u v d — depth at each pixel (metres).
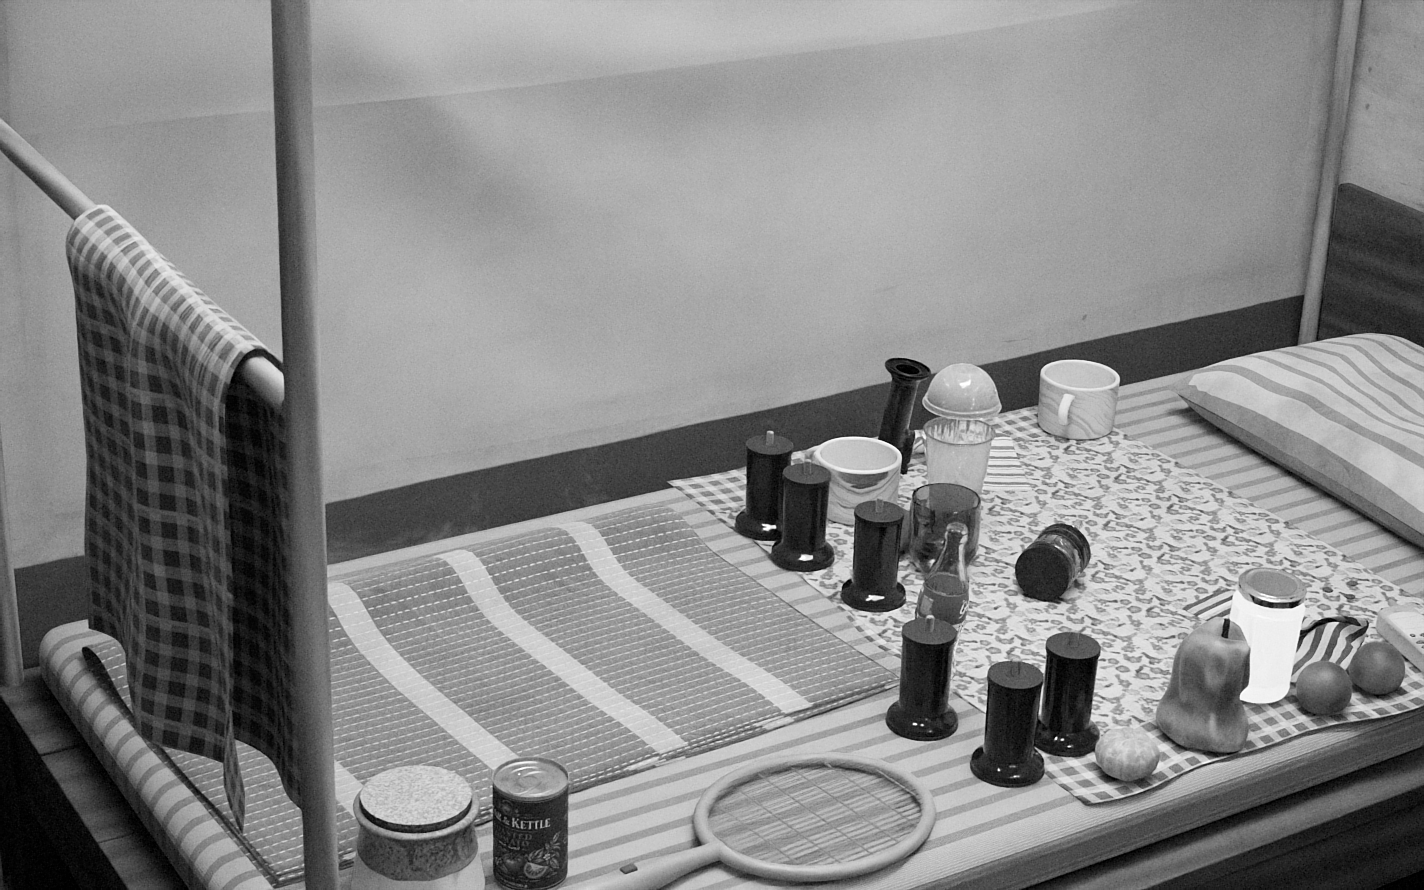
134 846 2.331
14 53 2.404
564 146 2.777
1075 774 2.366
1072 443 3.084
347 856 2.188
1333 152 3.363
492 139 2.725
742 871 2.199
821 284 3.043
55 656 2.530
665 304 2.930
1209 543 2.837
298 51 1.570
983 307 3.197
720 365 3.006
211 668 1.958
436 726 2.398
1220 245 3.386
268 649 1.951
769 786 2.332
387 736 2.378
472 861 2.115
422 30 2.631
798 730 2.428
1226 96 3.290
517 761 2.169
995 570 2.757
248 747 2.345
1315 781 2.474
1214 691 2.387
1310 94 3.373
